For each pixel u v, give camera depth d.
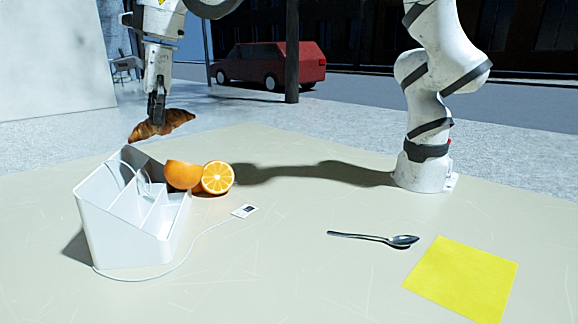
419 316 0.500
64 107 6.462
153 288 0.566
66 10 6.088
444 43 0.744
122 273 0.605
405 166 0.929
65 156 3.990
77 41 6.332
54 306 0.530
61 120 5.936
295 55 6.861
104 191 0.679
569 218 0.765
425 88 0.852
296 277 0.587
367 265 0.616
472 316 0.498
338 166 1.108
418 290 0.551
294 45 6.783
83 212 0.567
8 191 0.956
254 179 1.013
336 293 0.548
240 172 1.070
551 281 0.568
